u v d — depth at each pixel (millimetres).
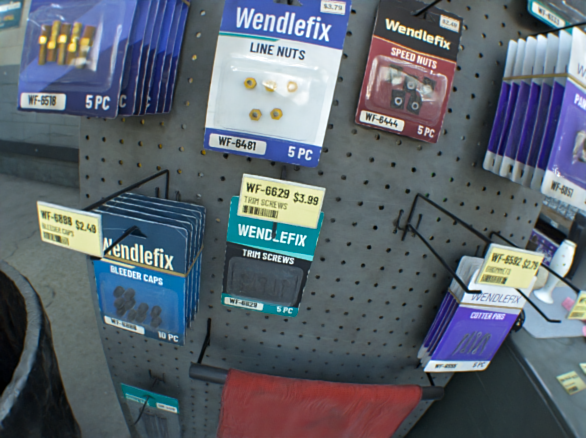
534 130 211
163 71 258
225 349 432
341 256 367
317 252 366
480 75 282
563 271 426
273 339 419
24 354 306
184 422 522
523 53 227
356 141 318
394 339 416
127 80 199
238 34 244
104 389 922
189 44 284
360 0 262
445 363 348
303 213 202
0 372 516
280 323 408
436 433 445
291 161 293
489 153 280
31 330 346
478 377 397
